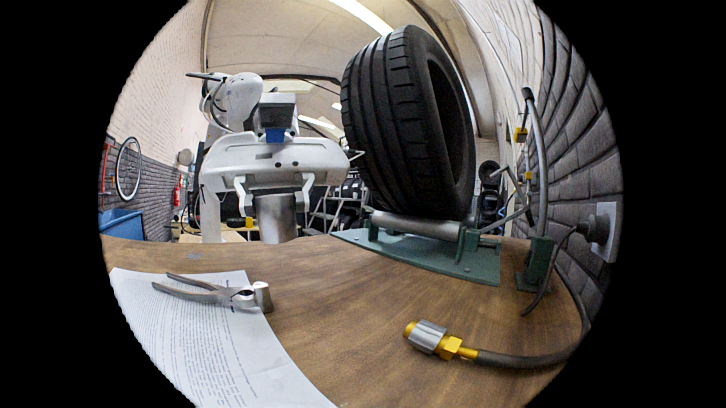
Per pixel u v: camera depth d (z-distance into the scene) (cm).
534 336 5.2
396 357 9.5
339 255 35.6
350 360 9.2
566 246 14.9
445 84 52.9
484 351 6.2
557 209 23.2
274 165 16.9
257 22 127.9
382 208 241.3
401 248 39.7
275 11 119.3
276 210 14.9
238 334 8.7
